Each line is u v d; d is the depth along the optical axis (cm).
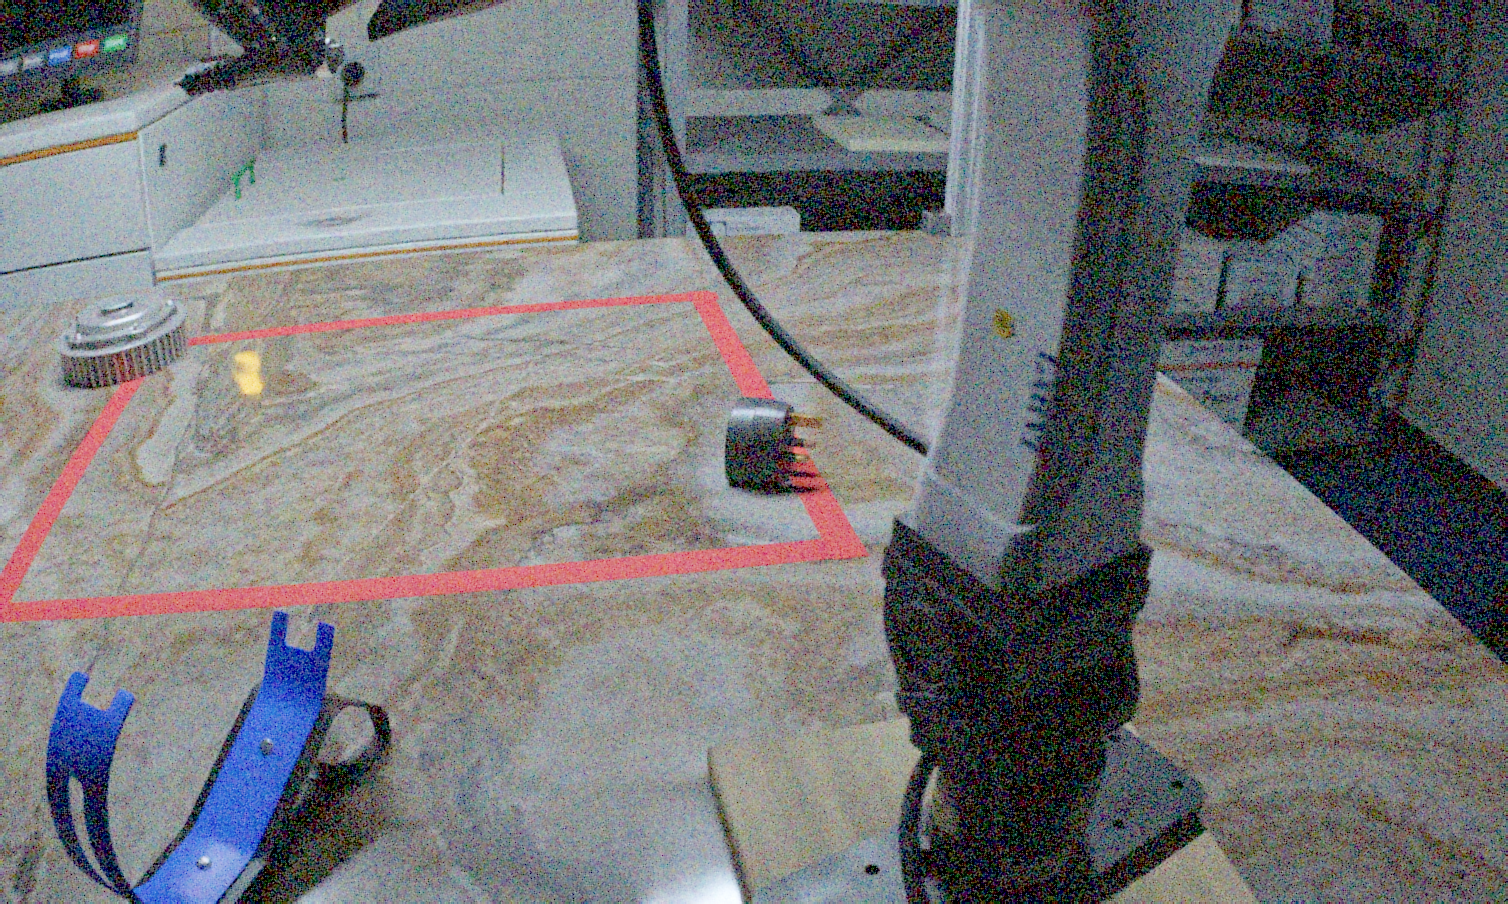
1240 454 79.7
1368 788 46.7
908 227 253.5
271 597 58.5
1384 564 65.6
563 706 52.1
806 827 43.6
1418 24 241.3
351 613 57.8
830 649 57.2
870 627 59.0
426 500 69.4
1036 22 26.4
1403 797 45.9
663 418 81.5
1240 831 44.8
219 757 42.3
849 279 112.8
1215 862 41.3
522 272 112.5
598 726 51.0
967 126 123.7
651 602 60.4
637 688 53.7
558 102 220.5
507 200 147.7
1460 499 253.1
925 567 35.9
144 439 75.9
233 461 73.2
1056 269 29.0
